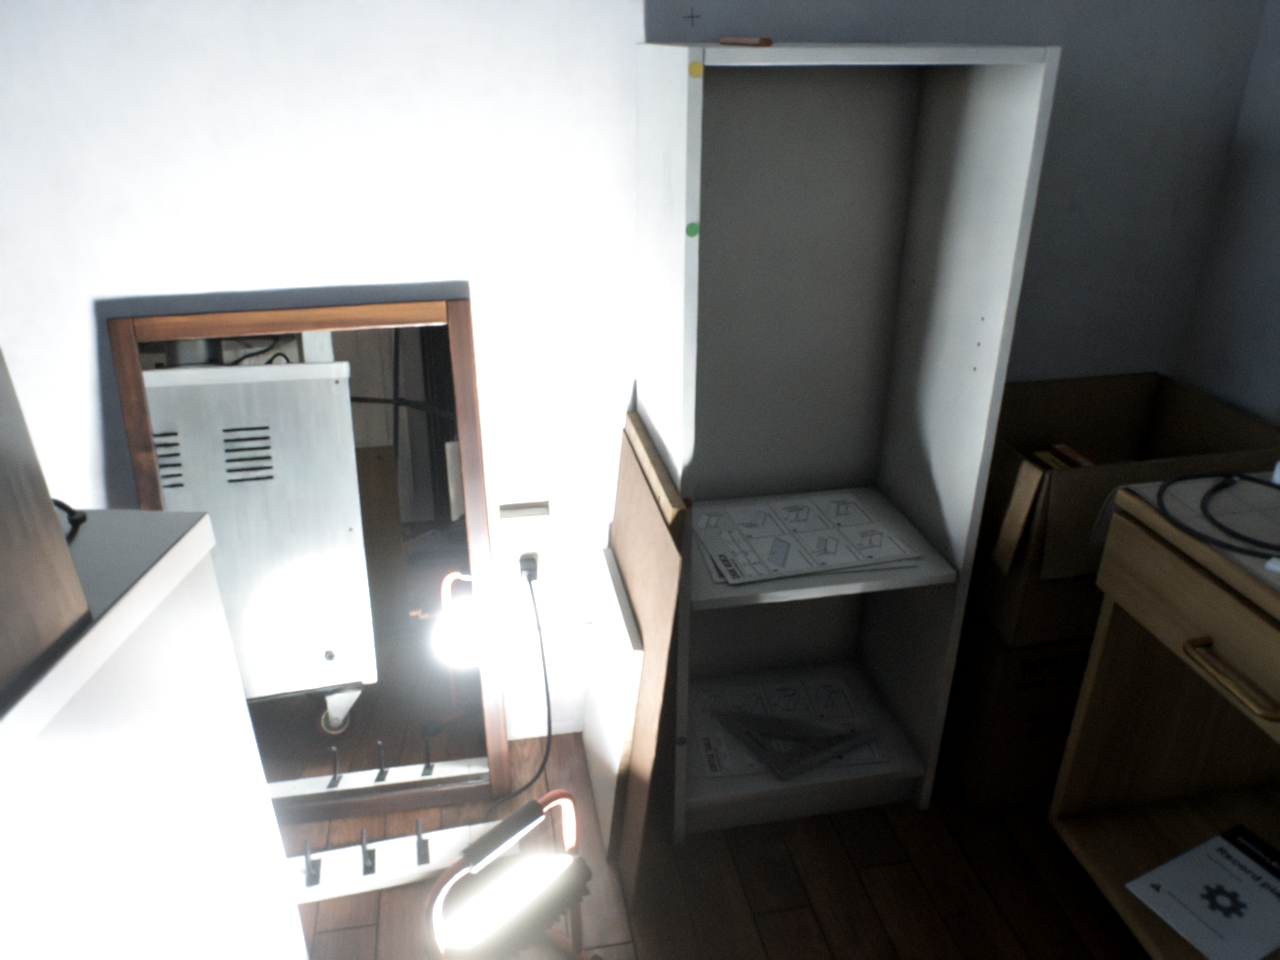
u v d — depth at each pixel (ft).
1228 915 3.545
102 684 2.124
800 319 4.435
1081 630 4.258
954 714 4.749
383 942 4.038
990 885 4.294
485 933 3.222
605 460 4.677
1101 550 3.993
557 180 4.056
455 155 3.937
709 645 5.169
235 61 3.639
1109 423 4.988
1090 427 4.976
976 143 3.676
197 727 2.545
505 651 4.977
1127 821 3.995
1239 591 2.870
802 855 4.462
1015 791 4.643
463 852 3.186
